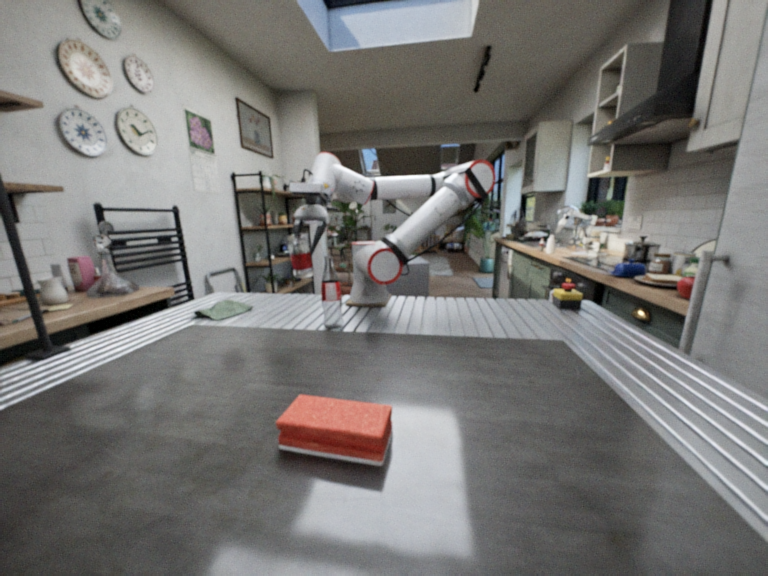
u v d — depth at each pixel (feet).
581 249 8.102
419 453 1.339
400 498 1.123
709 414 1.541
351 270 18.309
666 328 3.578
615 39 7.796
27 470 1.267
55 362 2.288
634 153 6.015
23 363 2.279
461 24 7.910
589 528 0.993
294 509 1.087
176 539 0.985
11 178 4.156
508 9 6.906
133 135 5.868
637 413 1.565
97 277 4.261
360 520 1.043
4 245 4.084
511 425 1.503
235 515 1.067
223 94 8.415
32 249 4.388
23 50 4.223
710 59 3.865
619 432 1.432
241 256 9.405
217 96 8.183
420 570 0.888
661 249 6.119
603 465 1.245
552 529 0.995
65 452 1.370
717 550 0.909
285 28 7.453
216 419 1.594
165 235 6.304
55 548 0.955
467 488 1.158
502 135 15.543
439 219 3.216
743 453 1.281
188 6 6.553
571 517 1.033
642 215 6.703
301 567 0.901
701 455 1.280
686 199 5.510
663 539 0.949
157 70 6.367
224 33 7.572
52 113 4.597
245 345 2.542
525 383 1.878
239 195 9.241
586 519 1.024
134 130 5.884
